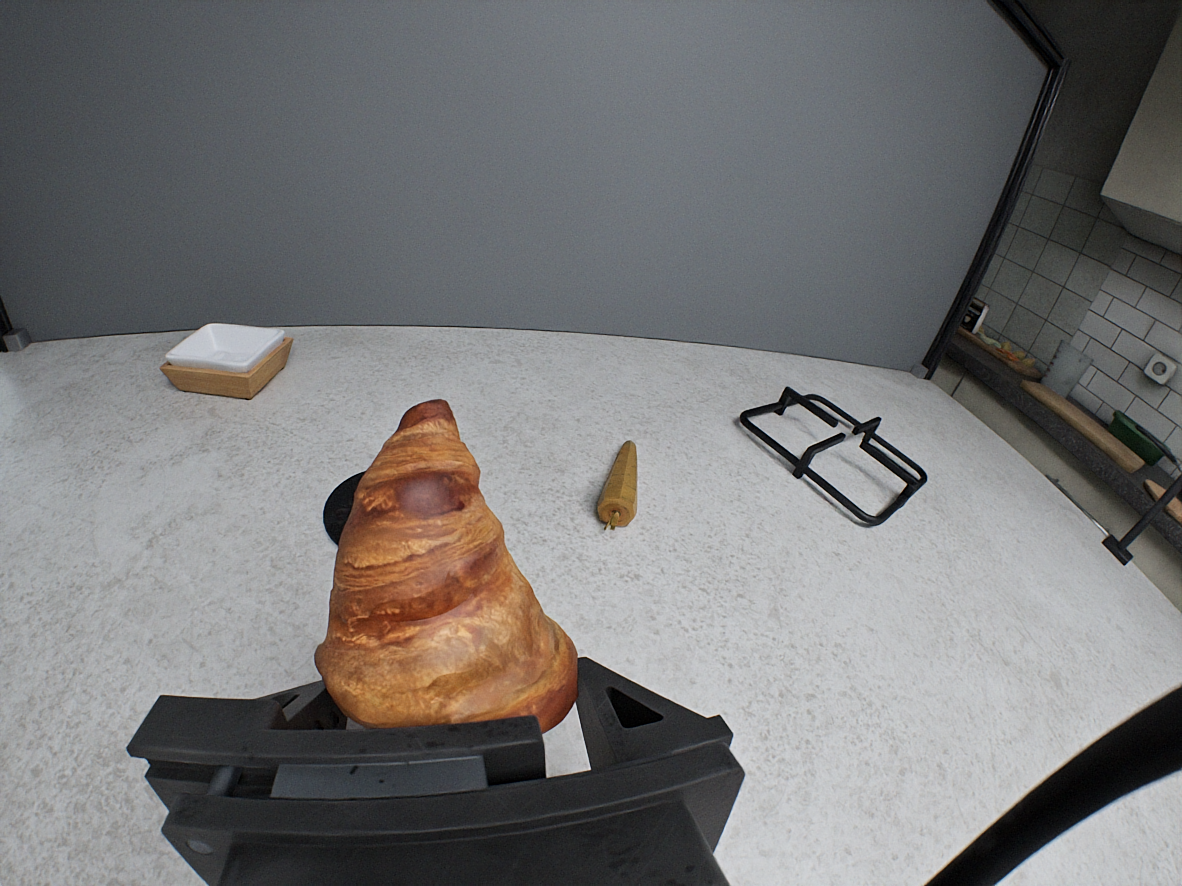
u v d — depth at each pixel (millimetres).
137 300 462
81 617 202
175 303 487
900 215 672
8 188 300
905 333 863
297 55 358
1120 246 796
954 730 255
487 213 546
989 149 603
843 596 355
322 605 269
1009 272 1188
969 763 232
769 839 196
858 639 320
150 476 311
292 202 465
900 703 274
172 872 124
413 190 502
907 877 172
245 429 384
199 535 282
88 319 446
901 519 462
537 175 529
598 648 287
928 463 589
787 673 289
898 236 700
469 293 610
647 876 53
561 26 412
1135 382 811
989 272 1266
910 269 755
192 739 64
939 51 474
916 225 691
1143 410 792
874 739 250
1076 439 667
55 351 419
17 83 241
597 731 115
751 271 690
